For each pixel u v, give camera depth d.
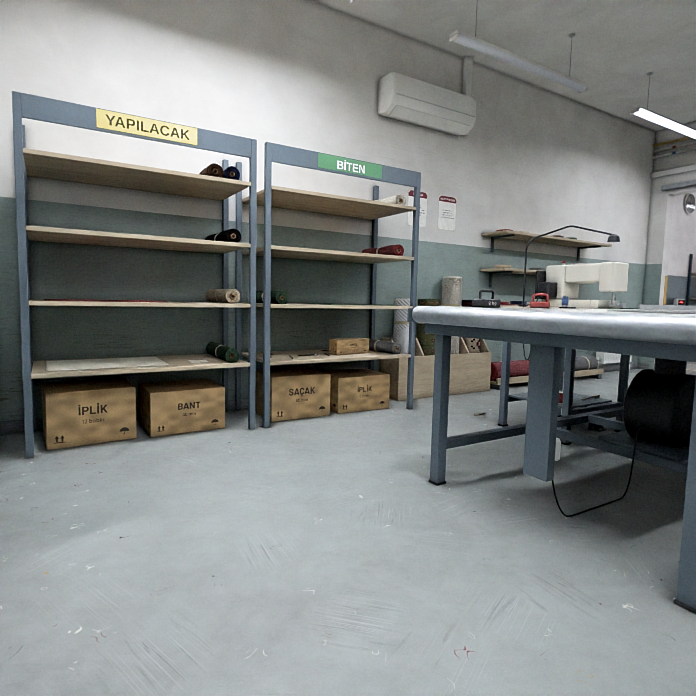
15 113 2.261
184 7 3.117
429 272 4.378
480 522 1.822
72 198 2.890
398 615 1.274
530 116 4.882
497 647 1.165
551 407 1.679
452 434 3.014
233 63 3.309
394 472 2.328
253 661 1.102
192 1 3.139
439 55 4.217
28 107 2.285
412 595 1.362
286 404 3.251
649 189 6.135
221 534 1.686
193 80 3.185
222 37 3.256
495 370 4.606
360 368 4.079
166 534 1.677
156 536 1.662
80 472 2.237
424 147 4.222
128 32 2.965
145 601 1.309
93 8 2.860
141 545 1.600
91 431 2.648
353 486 2.143
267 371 3.037
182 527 1.730
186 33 3.137
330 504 1.951
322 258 3.603
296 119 3.583
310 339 3.808
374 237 3.993
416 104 3.887
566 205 5.304
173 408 2.864
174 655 1.115
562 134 5.163
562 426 2.623
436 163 4.307
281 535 1.688
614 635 1.216
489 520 1.840
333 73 3.706
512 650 1.156
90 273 2.974
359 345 3.592
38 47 2.739
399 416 3.448
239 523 1.770
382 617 1.265
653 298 6.173
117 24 2.931
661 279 6.097
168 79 3.106
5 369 2.793
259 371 3.423
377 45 3.885
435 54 4.194
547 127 5.029
